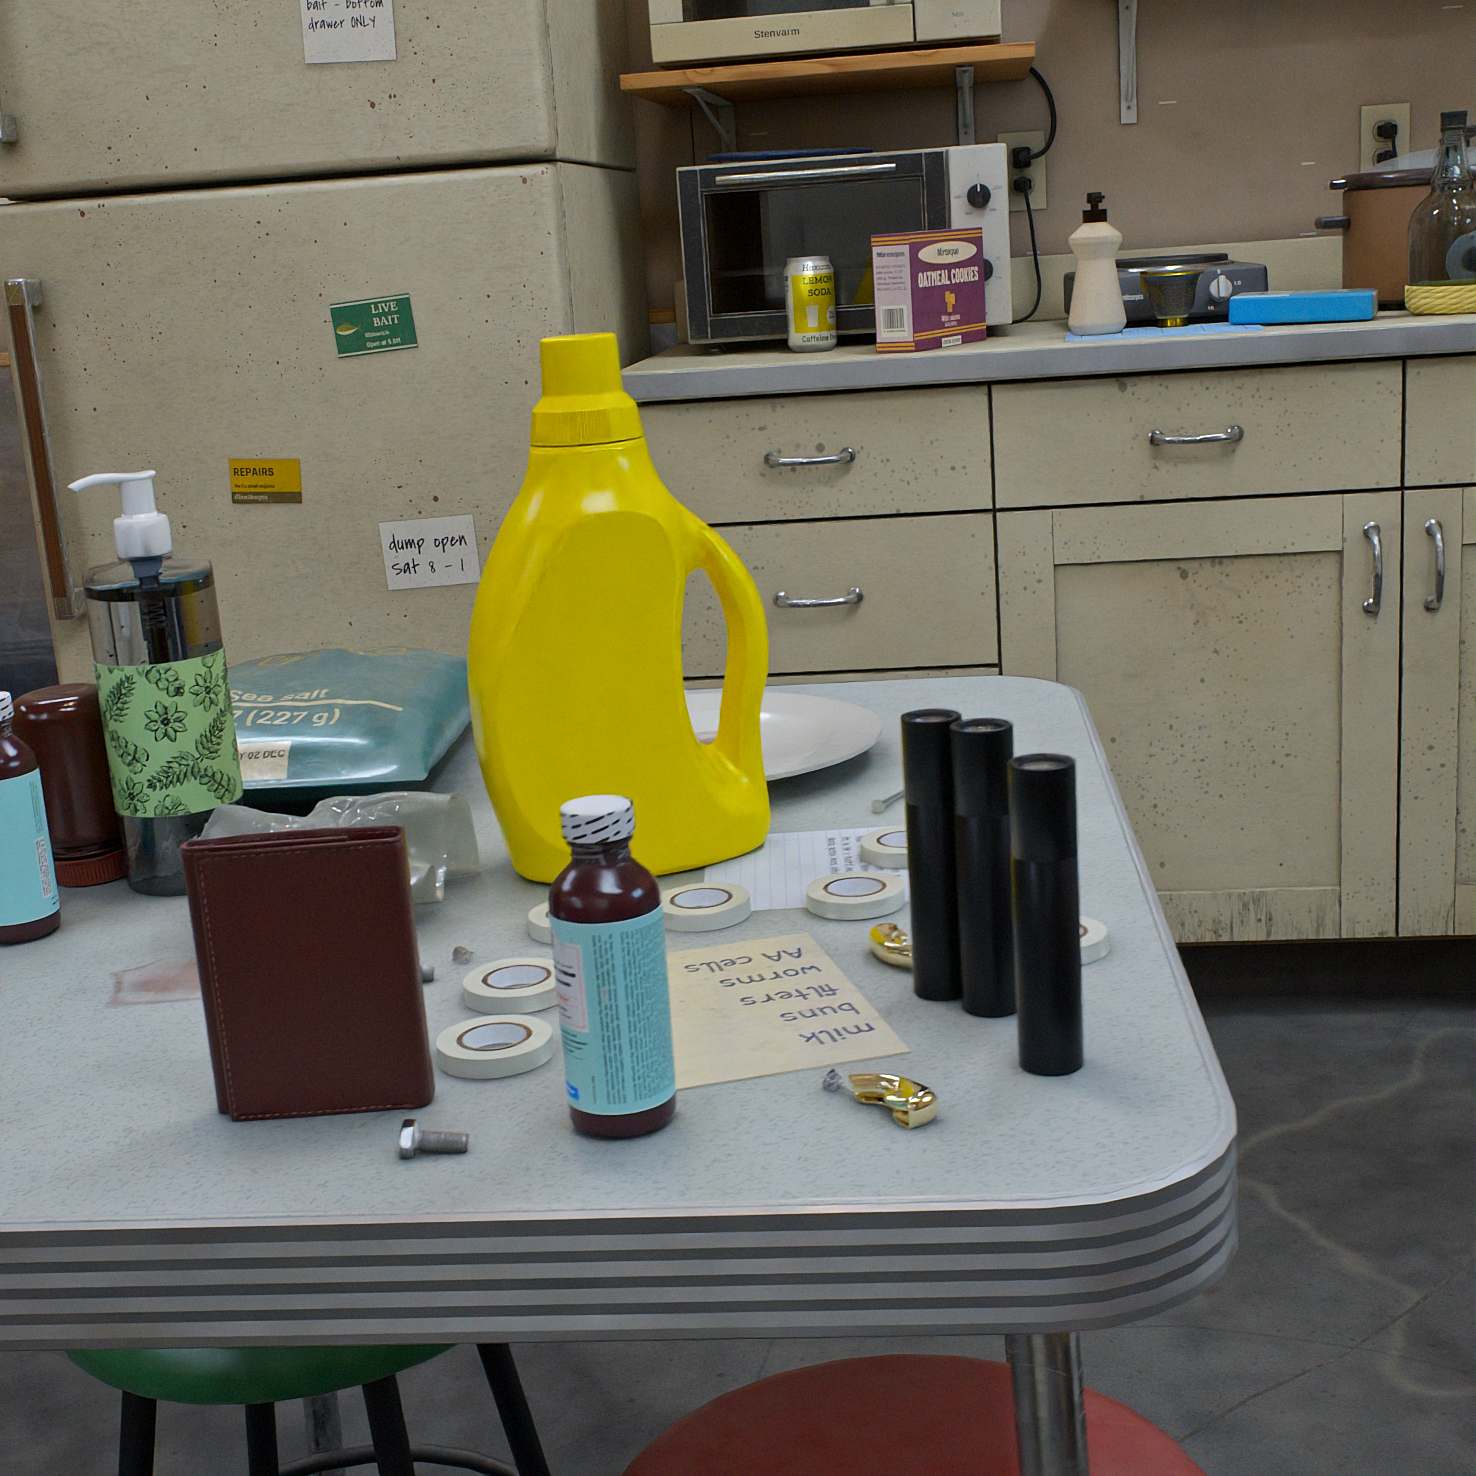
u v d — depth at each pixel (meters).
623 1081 0.725
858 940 0.921
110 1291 0.704
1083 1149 0.701
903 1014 0.831
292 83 2.390
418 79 2.373
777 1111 0.748
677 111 3.072
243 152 2.416
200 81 2.401
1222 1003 2.747
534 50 2.352
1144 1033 0.795
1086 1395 1.057
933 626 2.595
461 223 2.409
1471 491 2.479
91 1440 1.901
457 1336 0.696
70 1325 0.709
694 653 2.639
